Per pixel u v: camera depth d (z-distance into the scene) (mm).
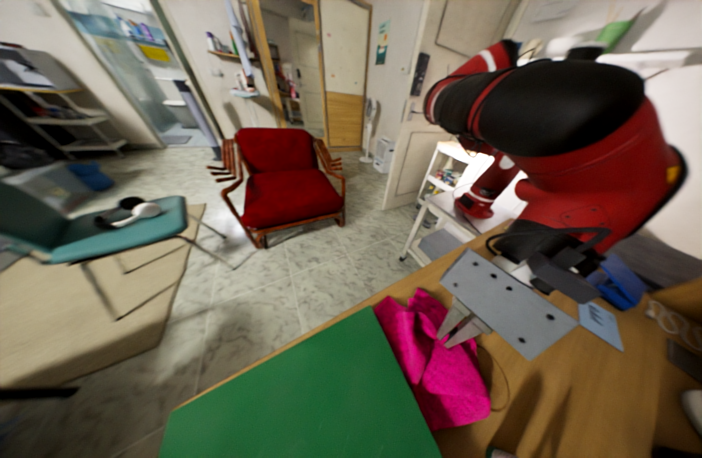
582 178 144
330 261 1204
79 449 527
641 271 450
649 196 142
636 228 157
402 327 269
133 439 552
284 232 1374
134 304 846
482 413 200
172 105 2904
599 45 415
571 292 121
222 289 960
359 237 1436
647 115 112
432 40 927
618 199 147
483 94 194
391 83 2222
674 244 820
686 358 304
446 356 233
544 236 177
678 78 716
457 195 927
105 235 657
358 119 3019
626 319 357
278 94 2220
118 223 676
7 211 531
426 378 224
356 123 3047
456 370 218
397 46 1974
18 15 1431
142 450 538
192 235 1225
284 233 1365
